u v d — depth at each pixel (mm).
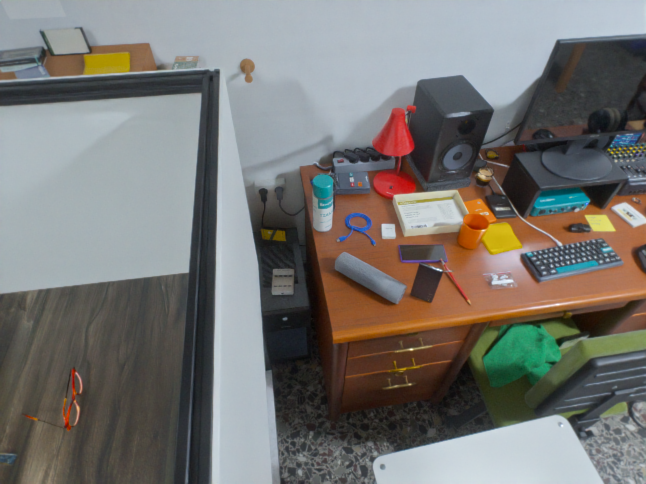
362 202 1507
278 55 1355
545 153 1448
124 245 1067
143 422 917
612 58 1126
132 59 1182
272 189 1730
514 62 1513
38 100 727
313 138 1619
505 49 1469
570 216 1471
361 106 1547
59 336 1051
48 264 1077
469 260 1336
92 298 1126
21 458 867
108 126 815
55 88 716
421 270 1144
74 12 1171
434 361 1459
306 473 1602
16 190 893
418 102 1469
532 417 1341
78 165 870
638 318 1468
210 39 1284
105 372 991
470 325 1290
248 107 1476
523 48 1478
